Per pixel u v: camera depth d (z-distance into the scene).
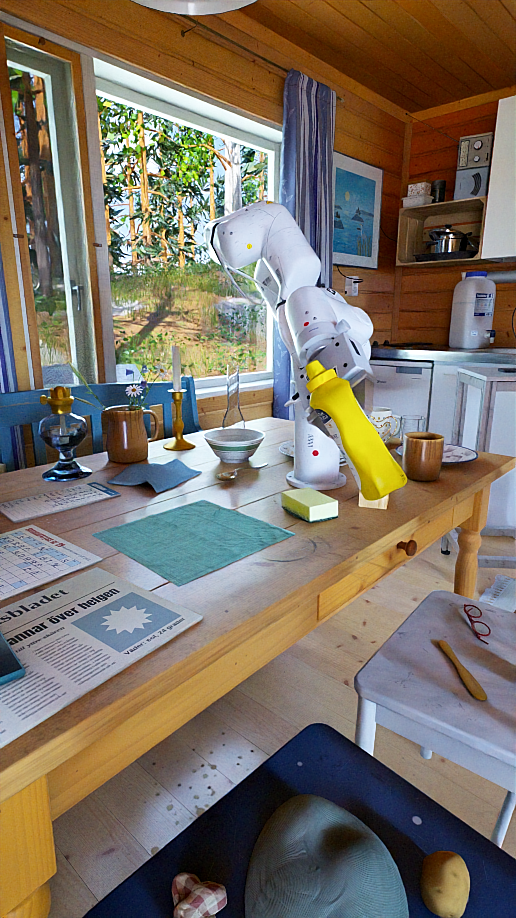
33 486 1.082
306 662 1.698
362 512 0.936
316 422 0.748
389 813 0.689
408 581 2.213
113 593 0.657
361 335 0.867
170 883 0.606
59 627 0.586
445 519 1.166
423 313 3.297
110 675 0.510
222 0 0.990
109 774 0.563
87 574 0.705
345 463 1.229
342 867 0.537
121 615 0.609
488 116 2.865
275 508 0.956
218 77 2.087
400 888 0.547
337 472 1.082
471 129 2.930
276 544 0.805
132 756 0.583
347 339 0.744
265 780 0.736
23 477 1.141
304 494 0.936
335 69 2.533
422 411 2.799
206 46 2.019
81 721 0.457
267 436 1.525
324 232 2.527
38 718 0.455
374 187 2.973
